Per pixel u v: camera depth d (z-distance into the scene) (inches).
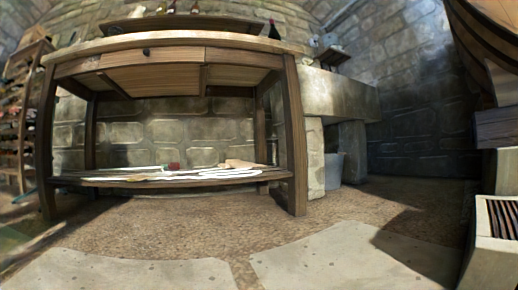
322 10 59.48
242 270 13.80
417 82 31.54
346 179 46.50
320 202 33.29
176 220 26.94
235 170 34.83
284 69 29.38
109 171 32.01
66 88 20.54
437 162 26.27
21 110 16.32
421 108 31.60
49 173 15.14
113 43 18.25
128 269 10.94
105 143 37.53
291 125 28.41
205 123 47.12
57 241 9.46
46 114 14.71
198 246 18.58
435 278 4.19
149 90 33.60
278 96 45.74
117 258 12.12
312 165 36.36
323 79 37.40
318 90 36.48
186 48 24.30
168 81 30.77
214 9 50.76
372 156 52.32
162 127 43.11
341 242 16.27
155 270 12.09
